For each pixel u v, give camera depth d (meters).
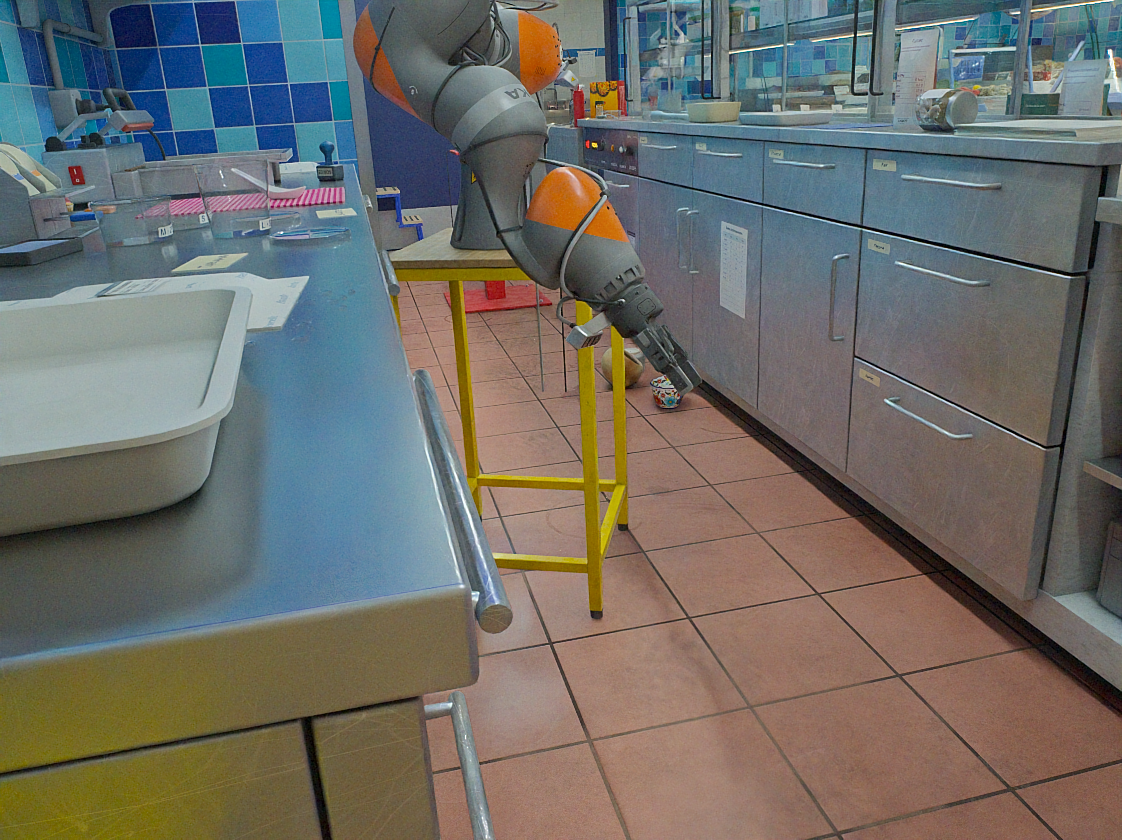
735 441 2.749
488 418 3.063
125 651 0.263
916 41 1.865
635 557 2.094
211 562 0.306
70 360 0.560
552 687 1.648
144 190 1.695
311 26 2.396
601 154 3.958
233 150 2.450
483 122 1.233
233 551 0.313
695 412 3.014
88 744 0.269
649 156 3.310
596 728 1.535
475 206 1.728
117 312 0.566
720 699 1.590
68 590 0.293
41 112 1.717
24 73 1.648
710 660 1.701
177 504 0.354
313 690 0.281
